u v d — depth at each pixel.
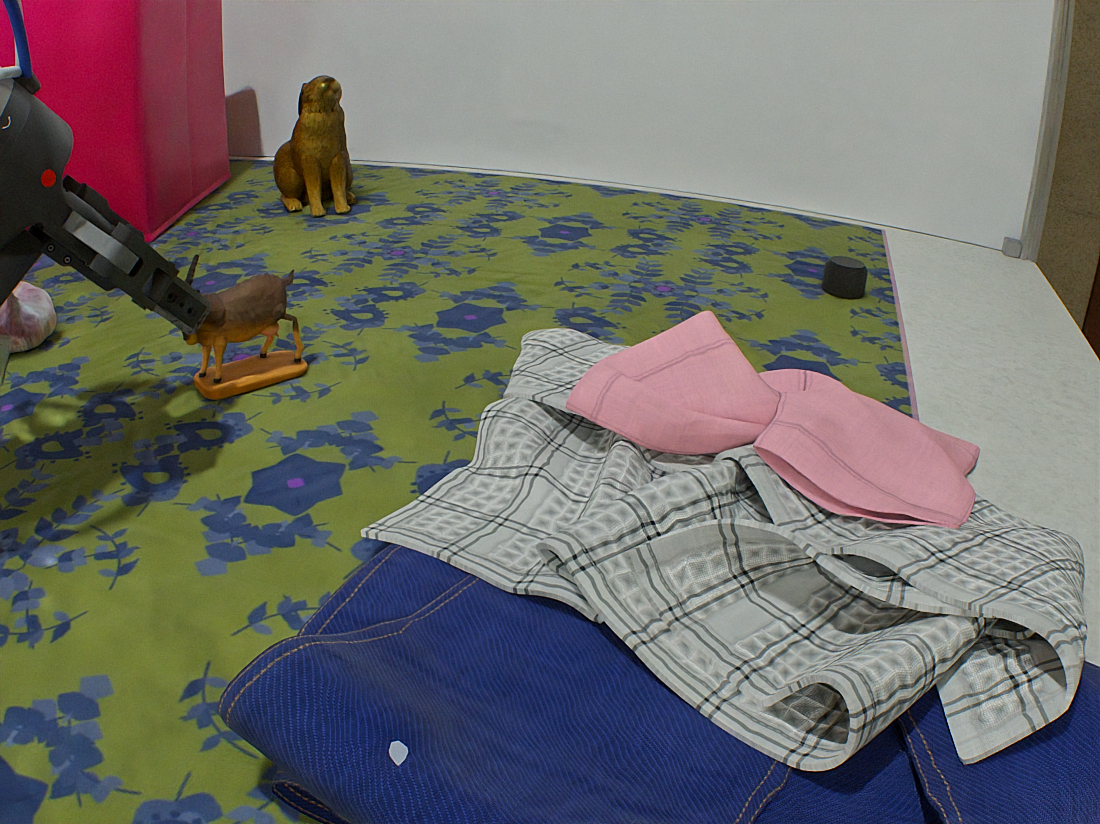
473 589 0.329
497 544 0.357
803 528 0.367
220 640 0.315
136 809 0.242
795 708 0.286
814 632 0.318
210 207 0.860
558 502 0.389
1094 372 0.579
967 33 0.758
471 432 0.460
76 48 0.649
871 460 0.392
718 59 0.865
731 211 0.883
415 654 0.287
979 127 0.802
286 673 0.236
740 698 0.290
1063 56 0.714
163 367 0.520
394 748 0.228
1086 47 1.072
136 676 0.294
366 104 1.015
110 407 0.473
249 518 0.385
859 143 0.859
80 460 0.421
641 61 0.892
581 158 0.969
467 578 0.335
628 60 0.896
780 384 0.465
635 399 0.410
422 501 0.392
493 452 0.420
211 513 0.387
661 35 0.871
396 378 0.513
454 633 0.306
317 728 0.228
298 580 0.350
